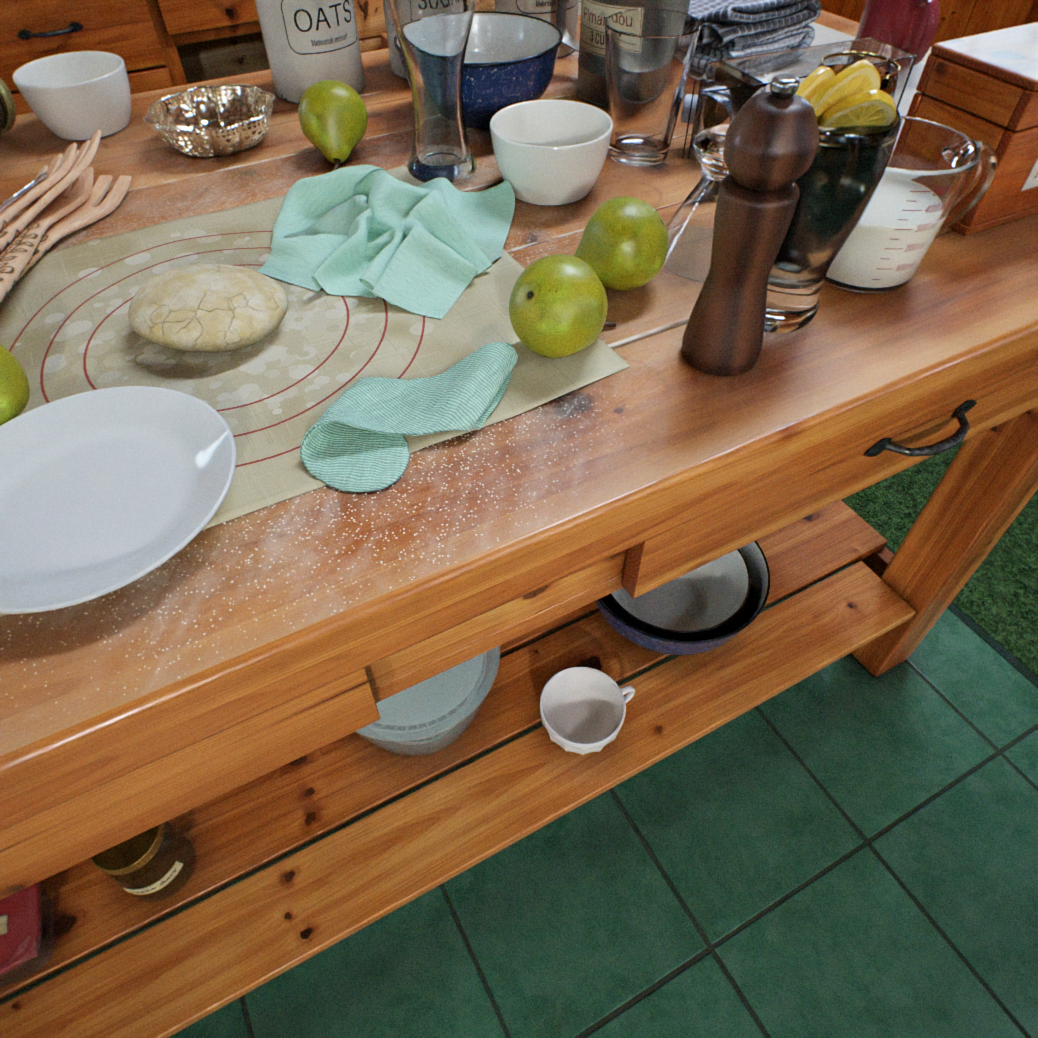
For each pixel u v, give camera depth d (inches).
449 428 18.66
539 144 29.12
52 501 17.37
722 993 40.79
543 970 41.65
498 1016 40.28
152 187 29.05
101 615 15.53
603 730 41.65
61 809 17.35
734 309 19.22
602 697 42.28
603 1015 40.19
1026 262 24.50
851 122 18.18
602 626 46.92
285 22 32.11
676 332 22.07
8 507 17.29
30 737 13.73
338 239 25.02
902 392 20.68
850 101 17.53
